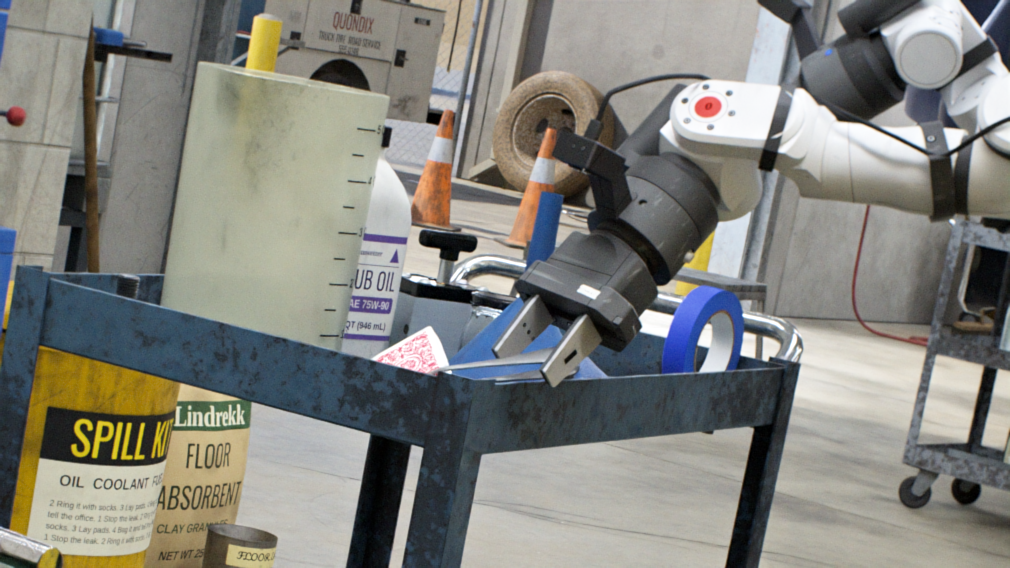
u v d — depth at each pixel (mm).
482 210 18819
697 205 2230
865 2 2675
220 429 5255
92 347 2335
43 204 5033
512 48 21931
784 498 7969
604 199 2215
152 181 10306
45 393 4554
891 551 7362
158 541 5203
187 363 2289
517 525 6701
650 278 2219
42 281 2352
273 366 2247
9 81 4888
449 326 2687
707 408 2598
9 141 4925
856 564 7047
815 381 11460
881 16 2674
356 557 3027
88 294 2334
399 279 2650
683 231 2226
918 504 8237
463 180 22278
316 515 6342
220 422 5254
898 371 12598
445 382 2165
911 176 2197
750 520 2813
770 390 2732
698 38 21010
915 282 15529
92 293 2332
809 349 12880
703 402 2586
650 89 21284
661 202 2220
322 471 6963
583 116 21278
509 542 6452
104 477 4623
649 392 2468
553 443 2316
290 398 2241
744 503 2815
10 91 4896
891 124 14826
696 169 2244
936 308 8141
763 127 2215
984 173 2176
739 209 2309
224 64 10306
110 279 2479
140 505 4710
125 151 10149
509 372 2432
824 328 14237
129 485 4666
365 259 2605
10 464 2381
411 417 2187
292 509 6362
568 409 2325
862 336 14202
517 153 21615
